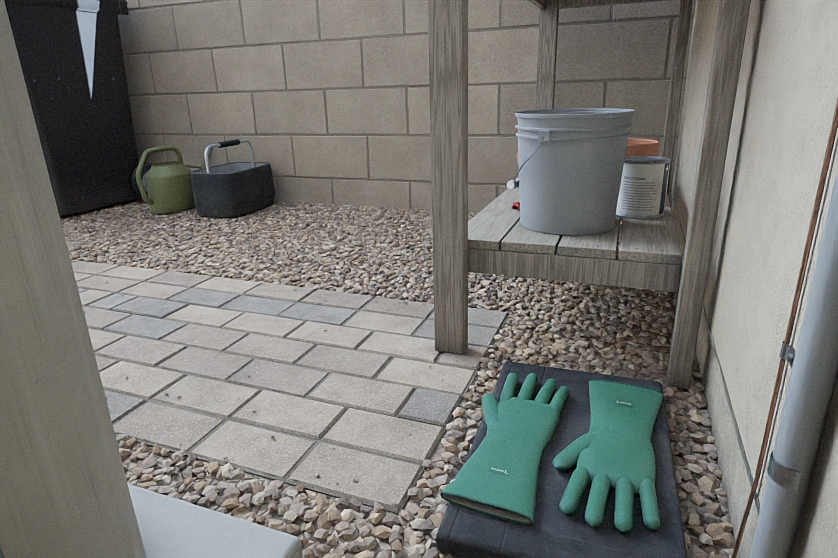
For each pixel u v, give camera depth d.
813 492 0.416
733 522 0.672
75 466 0.405
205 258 1.824
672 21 1.885
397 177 2.455
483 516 0.662
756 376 0.611
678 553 0.601
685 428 0.865
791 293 0.517
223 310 1.394
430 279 1.559
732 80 0.798
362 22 2.287
